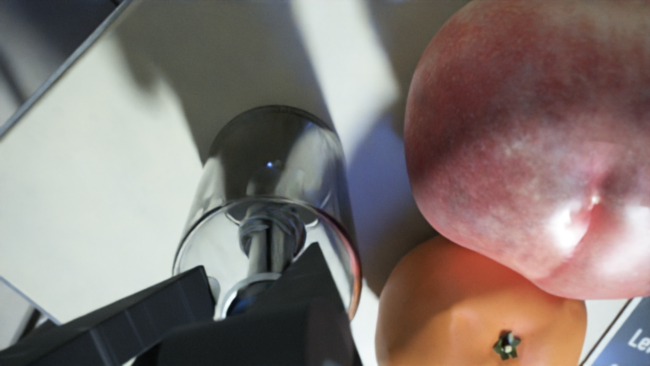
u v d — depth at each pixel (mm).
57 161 247
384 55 239
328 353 88
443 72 191
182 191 253
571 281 191
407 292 235
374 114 246
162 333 152
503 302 226
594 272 185
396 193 257
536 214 177
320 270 130
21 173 248
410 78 242
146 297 149
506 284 226
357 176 254
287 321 85
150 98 241
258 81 240
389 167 253
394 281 243
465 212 189
